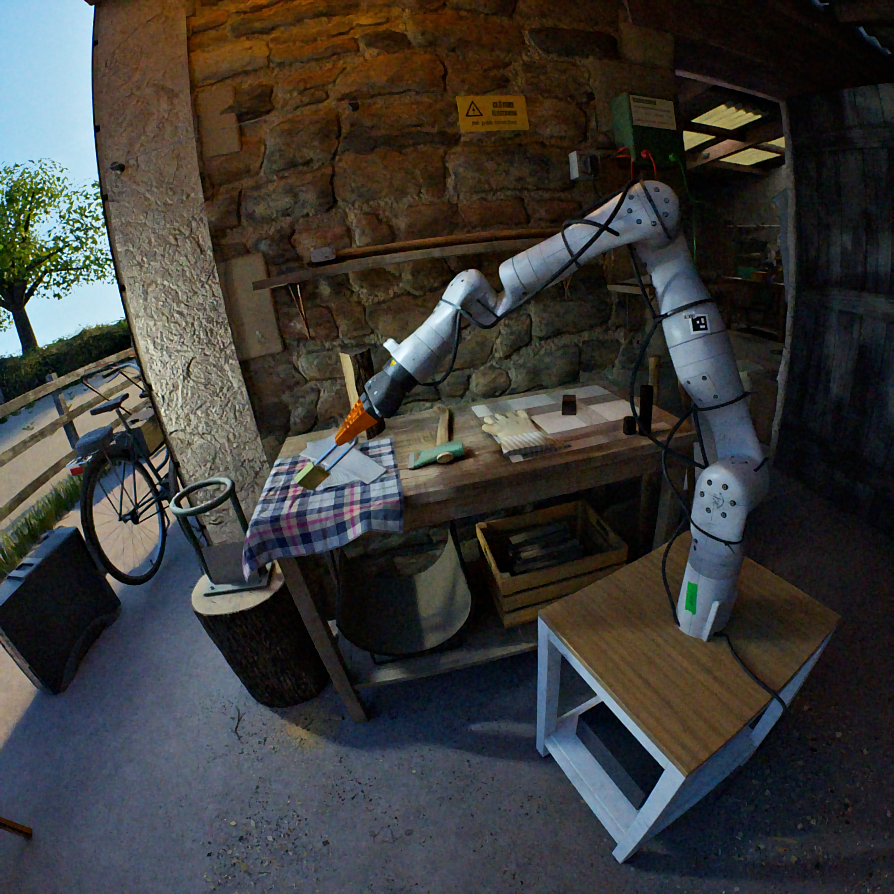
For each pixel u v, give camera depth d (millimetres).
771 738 856
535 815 846
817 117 1185
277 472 1032
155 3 663
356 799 932
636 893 601
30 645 1126
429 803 913
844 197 1243
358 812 896
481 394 1369
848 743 731
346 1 815
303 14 809
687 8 916
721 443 583
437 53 936
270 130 944
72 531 1498
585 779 803
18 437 6257
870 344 1349
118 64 725
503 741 1066
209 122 887
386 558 1559
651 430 979
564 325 1320
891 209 1032
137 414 3919
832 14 843
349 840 820
